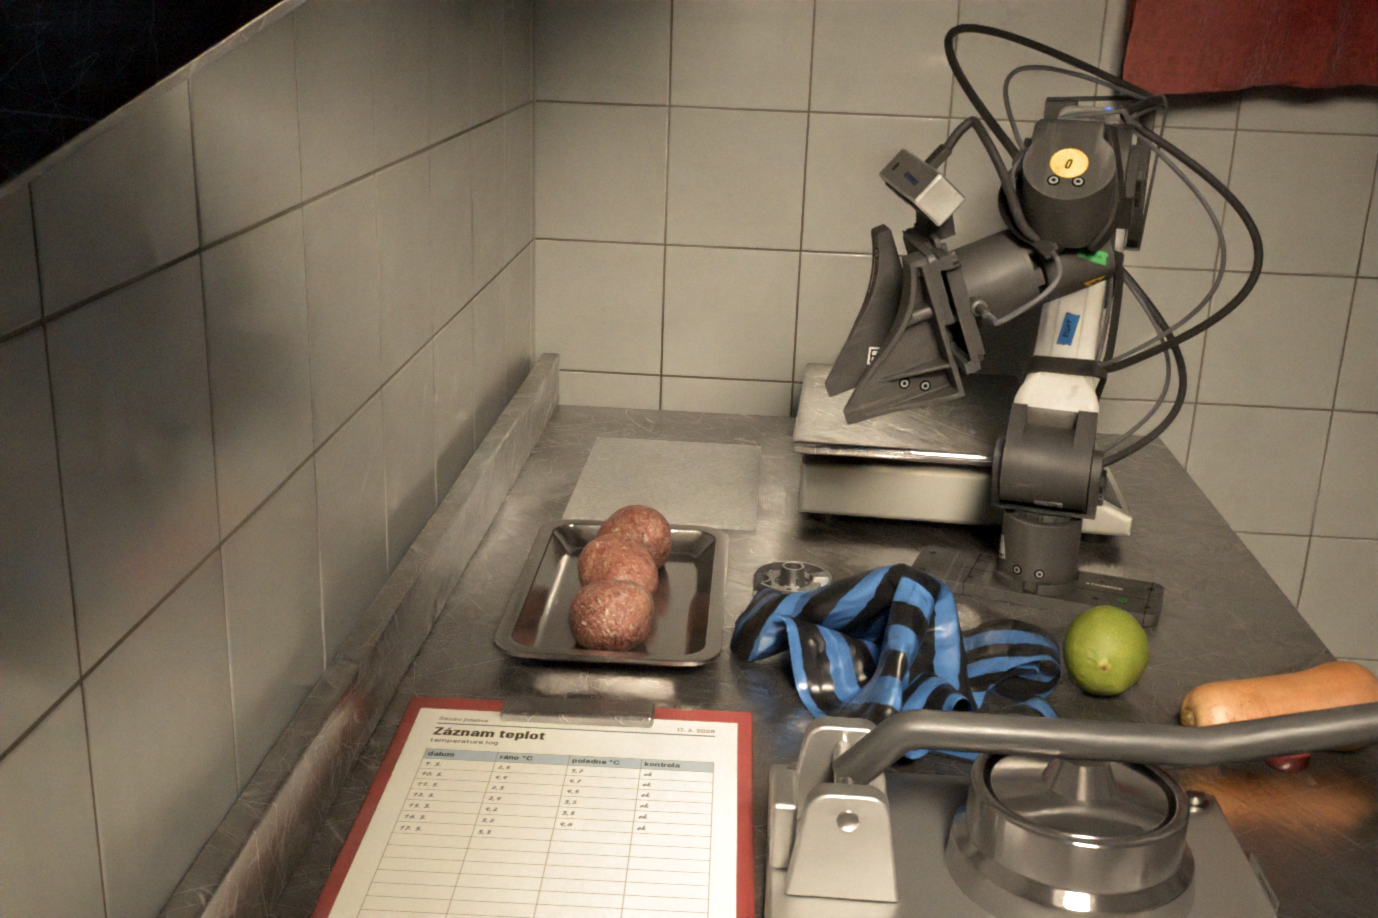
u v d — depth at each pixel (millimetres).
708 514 1329
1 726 538
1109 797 764
